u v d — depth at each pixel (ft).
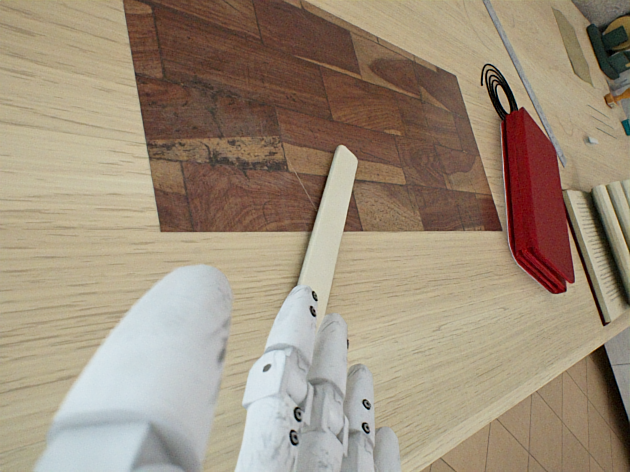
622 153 3.433
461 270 1.207
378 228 0.999
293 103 0.918
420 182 1.184
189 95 0.741
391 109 1.187
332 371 0.467
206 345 0.164
